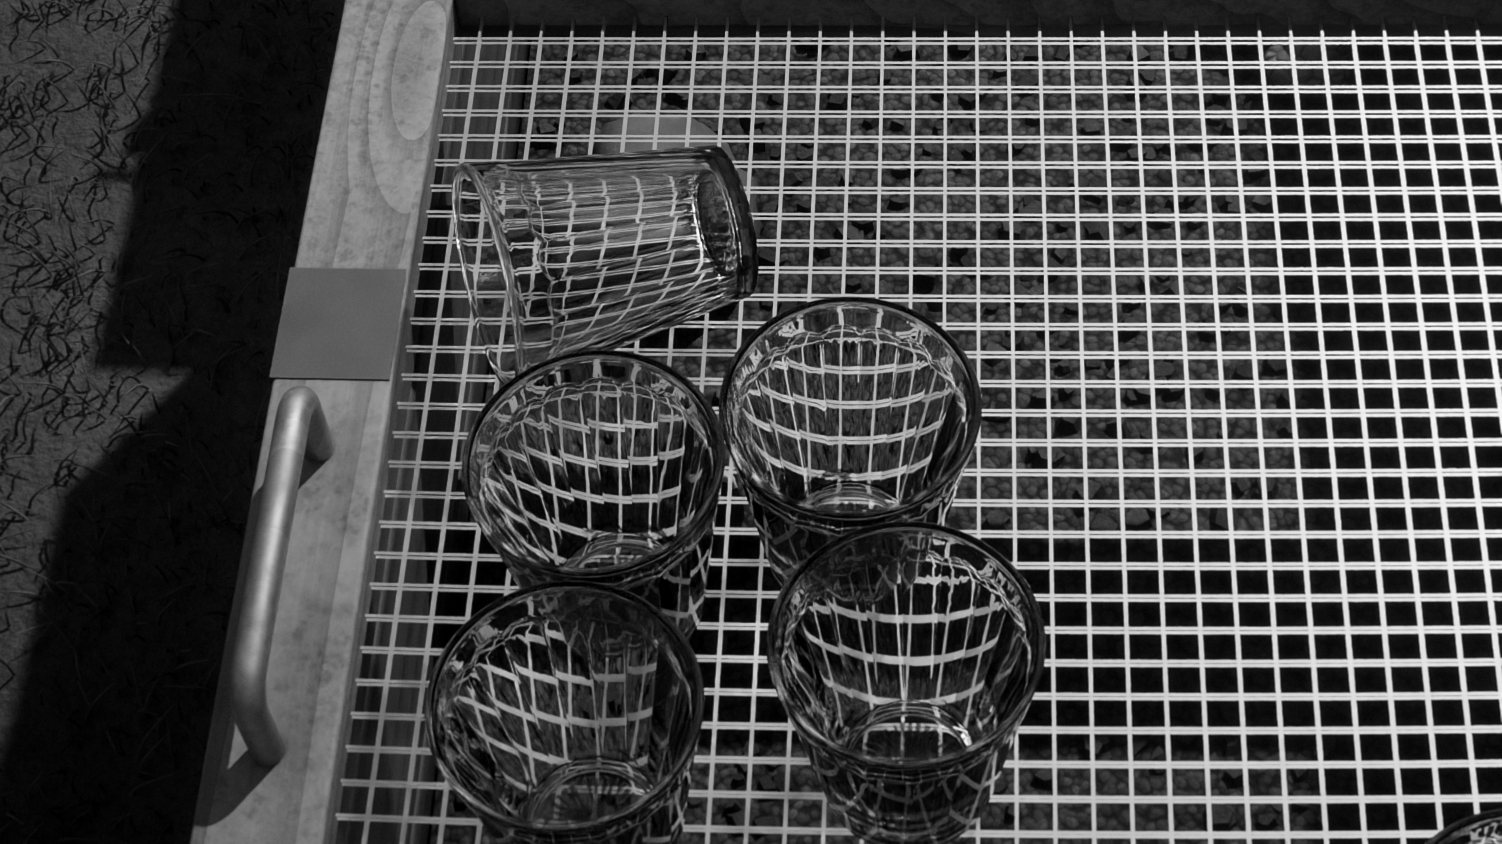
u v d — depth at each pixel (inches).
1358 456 49.77
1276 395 50.70
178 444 72.68
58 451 72.74
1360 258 52.56
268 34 82.02
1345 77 54.60
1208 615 47.73
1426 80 55.45
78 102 80.95
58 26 83.04
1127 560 48.67
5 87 80.79
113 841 65.04
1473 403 50.33
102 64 81.51
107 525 71.10
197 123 79.50
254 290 75.94
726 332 52.50
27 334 75.39
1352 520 48.85
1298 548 48.57
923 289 52.92
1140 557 48.67
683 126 53.25
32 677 68.19
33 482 72.13
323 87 80.72
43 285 76.50
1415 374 50.71
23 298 76.24
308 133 79.59
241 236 77.23
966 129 55.55
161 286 76.07
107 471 72.23
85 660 68.44
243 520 70.97
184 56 81.89
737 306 52.94
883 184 54.65
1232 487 49.53
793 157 55.32
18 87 81.50
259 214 77.71
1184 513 49.24
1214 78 55.91
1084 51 56.62
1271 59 54.91
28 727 67.24
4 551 70.31
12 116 80.73
